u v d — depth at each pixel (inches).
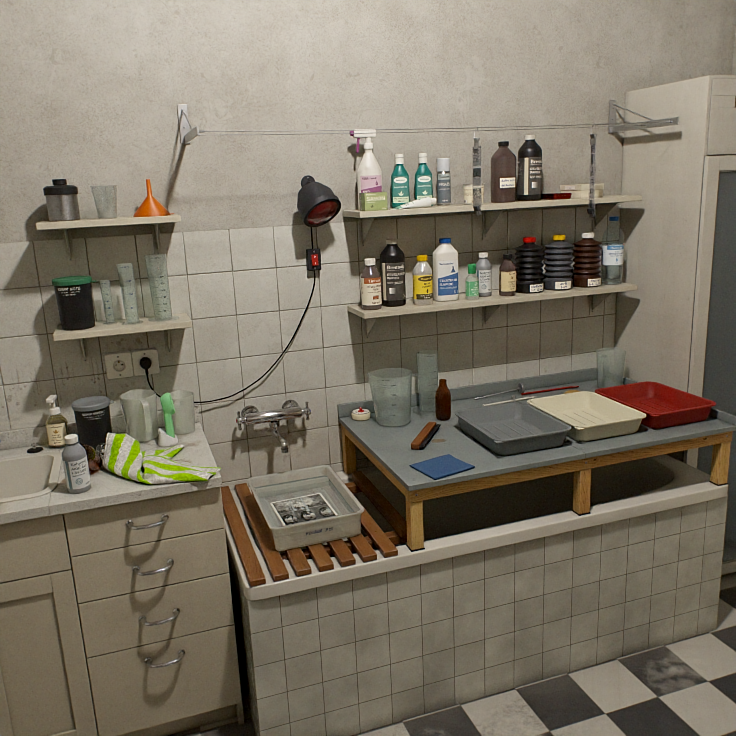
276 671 81.97
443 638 88.66
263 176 95.88
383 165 100.90
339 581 81.51
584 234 109.43
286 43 93.13
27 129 85.77
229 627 85.80
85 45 85.80
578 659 96.80
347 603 83.05
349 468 107.52
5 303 89.14
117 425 96.23
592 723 87.67
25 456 89.12
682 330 105.32
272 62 93.08
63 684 80.98
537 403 102.99
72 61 85.73
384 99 98.89
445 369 111.26
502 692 93.61
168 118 90.52
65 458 76.30
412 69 99.24
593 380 119.73
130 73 88.02
